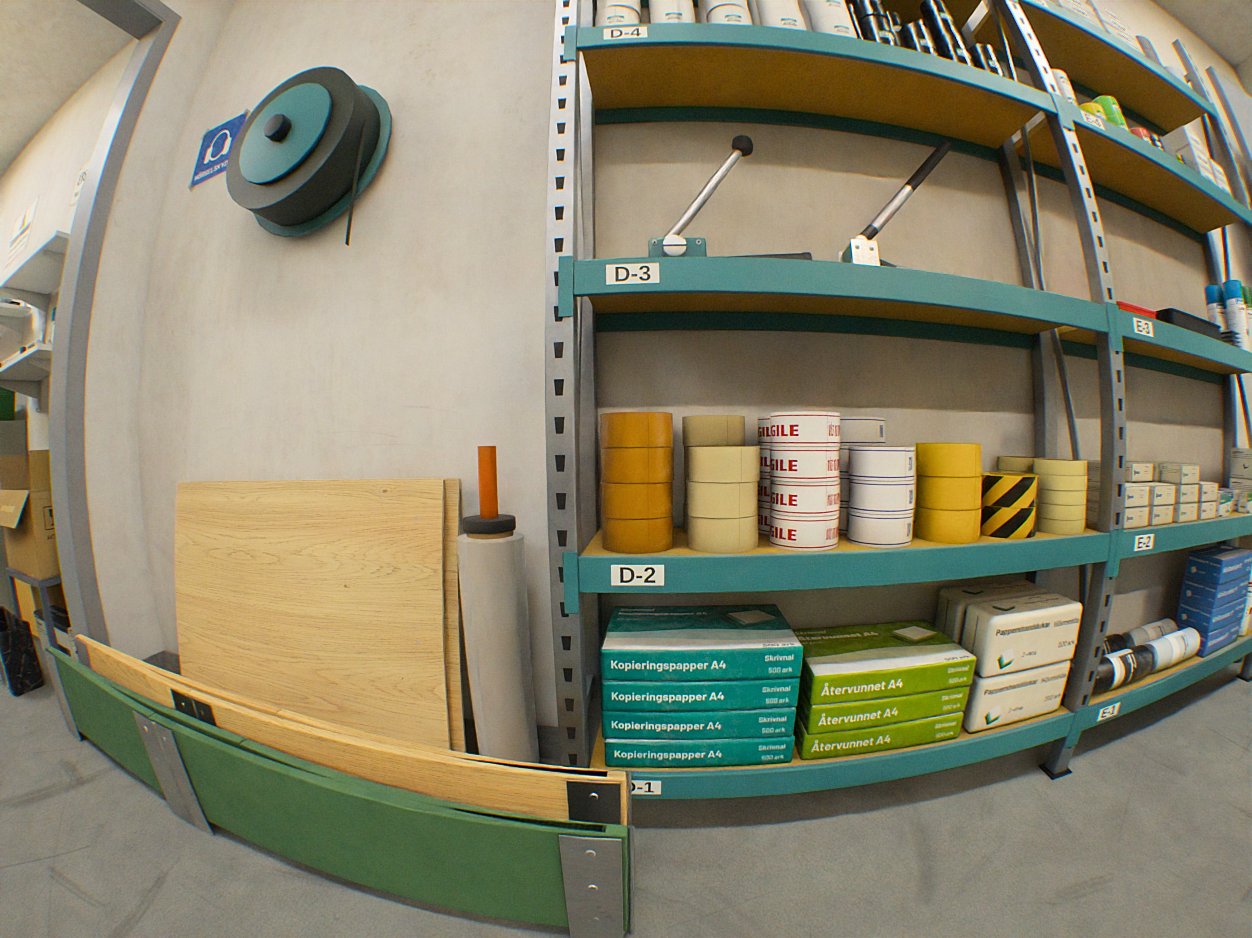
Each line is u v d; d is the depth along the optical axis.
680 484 0.921
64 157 1.044
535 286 0.917
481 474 0.834
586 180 0.852
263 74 0.932
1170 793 0.428
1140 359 0.782
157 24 0.665
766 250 0.875
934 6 0.577
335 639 0.894
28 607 0.976
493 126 0.898
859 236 0.719
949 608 0.810
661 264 0.648
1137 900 0.273
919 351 0.862
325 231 0.945
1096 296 0.599
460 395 0.944
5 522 0.752
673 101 0.830
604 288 0.657
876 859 0.595
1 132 0.828
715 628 0.790
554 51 0.634
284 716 0.662
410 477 0.965
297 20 0.911
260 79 0.934
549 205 0.656
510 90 0.888
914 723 0.683
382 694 0.874
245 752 0.537
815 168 0.851
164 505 1.043
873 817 0.700
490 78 0.889
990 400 0.853
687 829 0.742
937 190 0.827
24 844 0.272
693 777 0.698
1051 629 0.651
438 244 0.926
